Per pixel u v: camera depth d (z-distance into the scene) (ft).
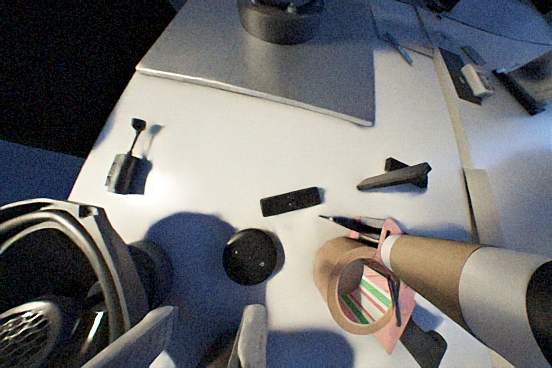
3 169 1.682
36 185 1.938
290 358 0.488
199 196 0.610
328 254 0.501
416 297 0.590
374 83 0.902
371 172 0.727
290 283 0.561
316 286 0.517
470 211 0.780
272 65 0.777
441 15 1.331
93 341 0.314
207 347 0.470
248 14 0.716
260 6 0.696
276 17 0.685
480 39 1.299
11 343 0.233
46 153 1.989
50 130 0.502
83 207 0.309
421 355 0.407
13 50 0.454
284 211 0.598
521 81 1.044
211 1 0.894
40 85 0.489
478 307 0.167
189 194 0.608
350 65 0.848
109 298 0.270
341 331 0.530
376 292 0.474
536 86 0.998
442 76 1.031
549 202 0.802
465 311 0.182
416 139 0.821
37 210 0.310
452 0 1.273
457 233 0.694
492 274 0.168
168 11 0.889
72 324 0.260
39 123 0.477
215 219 0.594
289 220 0.625
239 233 0.551
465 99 0.961
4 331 0.239
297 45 0.844
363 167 0.729
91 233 0.290
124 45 0.755
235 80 0.724
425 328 0.556
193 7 0.860
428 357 0.407
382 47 1.029
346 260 0.433
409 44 1.069
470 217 0.774
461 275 0.200
